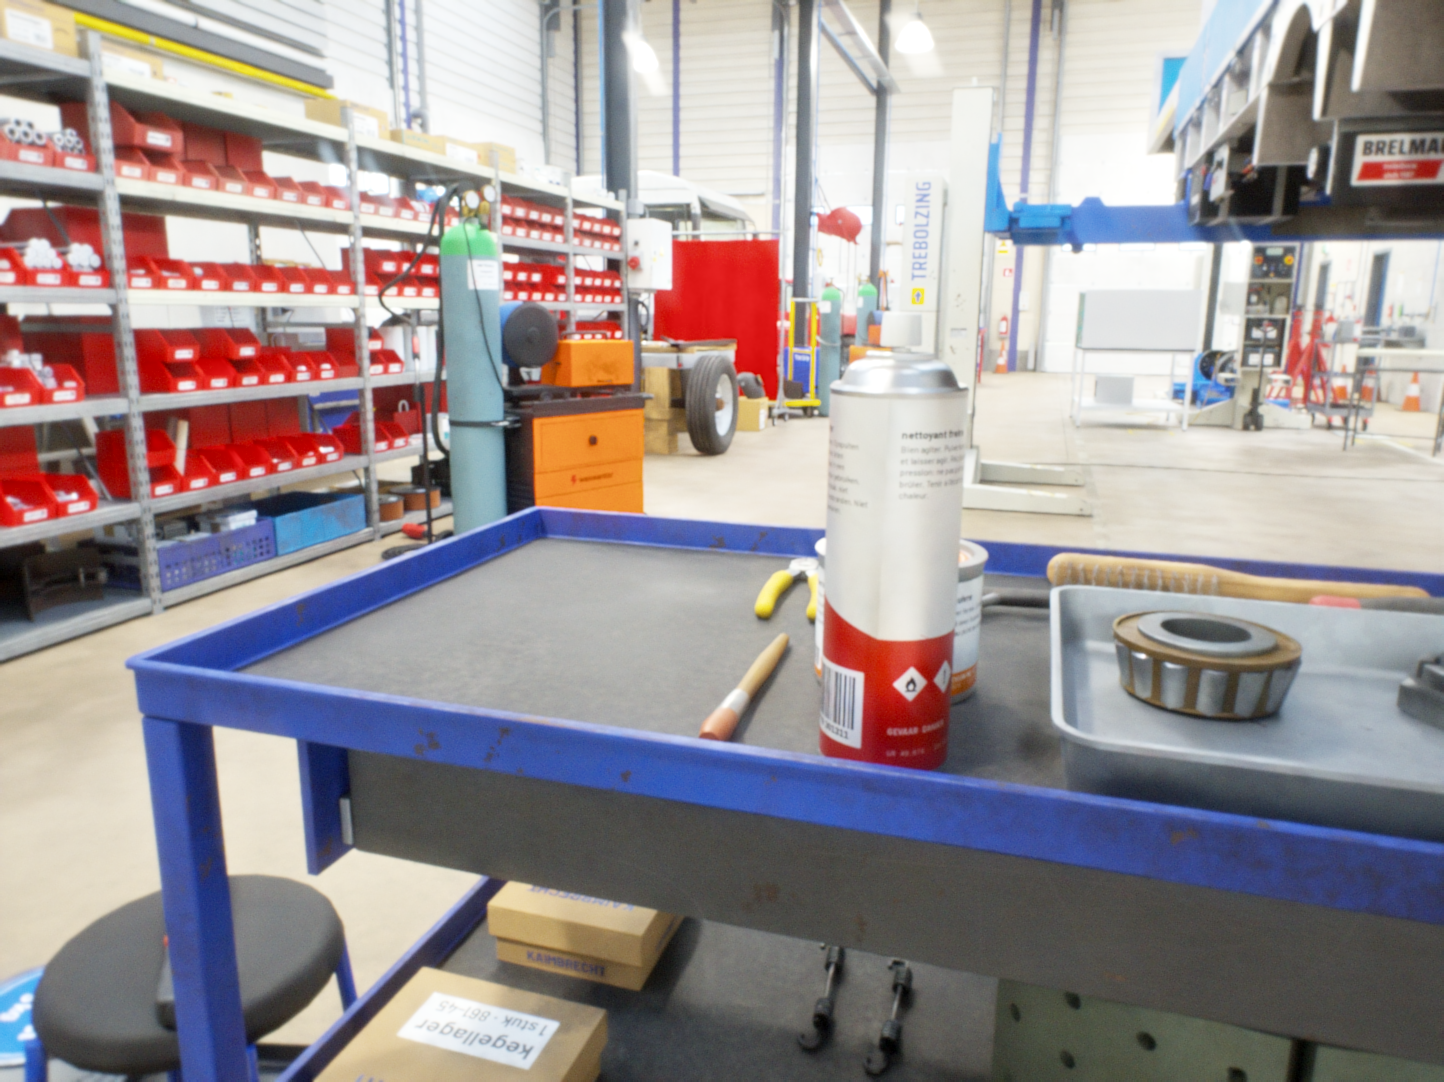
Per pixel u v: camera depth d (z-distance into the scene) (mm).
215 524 4178
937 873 497
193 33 6005
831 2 13144
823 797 464
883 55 18344
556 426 4336
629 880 553
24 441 3514
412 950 884
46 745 2654
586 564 929
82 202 4020
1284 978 455
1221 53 4691
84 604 3674
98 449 3767
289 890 1238
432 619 759
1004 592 785
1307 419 10402
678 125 21725
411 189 5577
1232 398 10647
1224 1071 558
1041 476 6890
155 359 3800
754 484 6803
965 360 6287
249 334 4211
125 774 2493
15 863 2090
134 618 3746
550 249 6547
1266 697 571
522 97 19990
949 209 6141
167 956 1058
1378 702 604
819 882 518
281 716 554
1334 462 8093
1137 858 425
